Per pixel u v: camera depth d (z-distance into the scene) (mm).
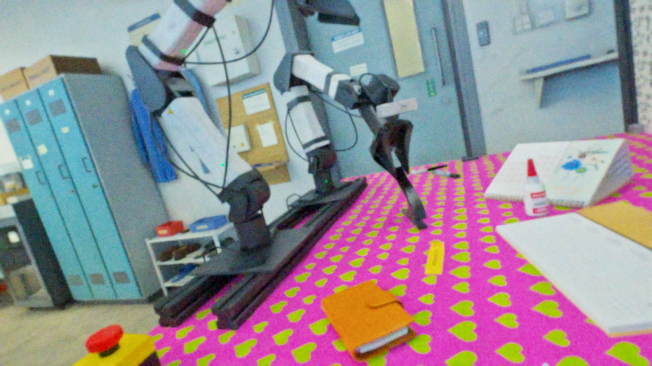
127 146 2631
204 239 2808
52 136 2458
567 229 533
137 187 2654
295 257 674
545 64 1662
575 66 1416
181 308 563
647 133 1006
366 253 649
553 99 1696
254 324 498
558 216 587
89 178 2427
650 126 985
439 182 1033
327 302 465
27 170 2674
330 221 858
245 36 2133
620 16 998
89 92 2424
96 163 2390
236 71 2147
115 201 2473
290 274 639
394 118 762
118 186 2512
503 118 1797
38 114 2450
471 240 595
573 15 1563
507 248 537
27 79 2487
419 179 1133
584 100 1652
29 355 2258
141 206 2660
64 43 2823
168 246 2832
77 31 2736
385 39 2087
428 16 1971
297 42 2106
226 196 639
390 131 749
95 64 2572
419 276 518
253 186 642
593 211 565
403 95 2132
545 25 1626
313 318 476
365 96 853
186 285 605
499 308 402
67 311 2873
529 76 1512
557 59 1650
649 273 386
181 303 556
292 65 957
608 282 389
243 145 2355
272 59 2187
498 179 792
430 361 347
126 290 2601
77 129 2342
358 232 774
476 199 799
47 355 2197
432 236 652
